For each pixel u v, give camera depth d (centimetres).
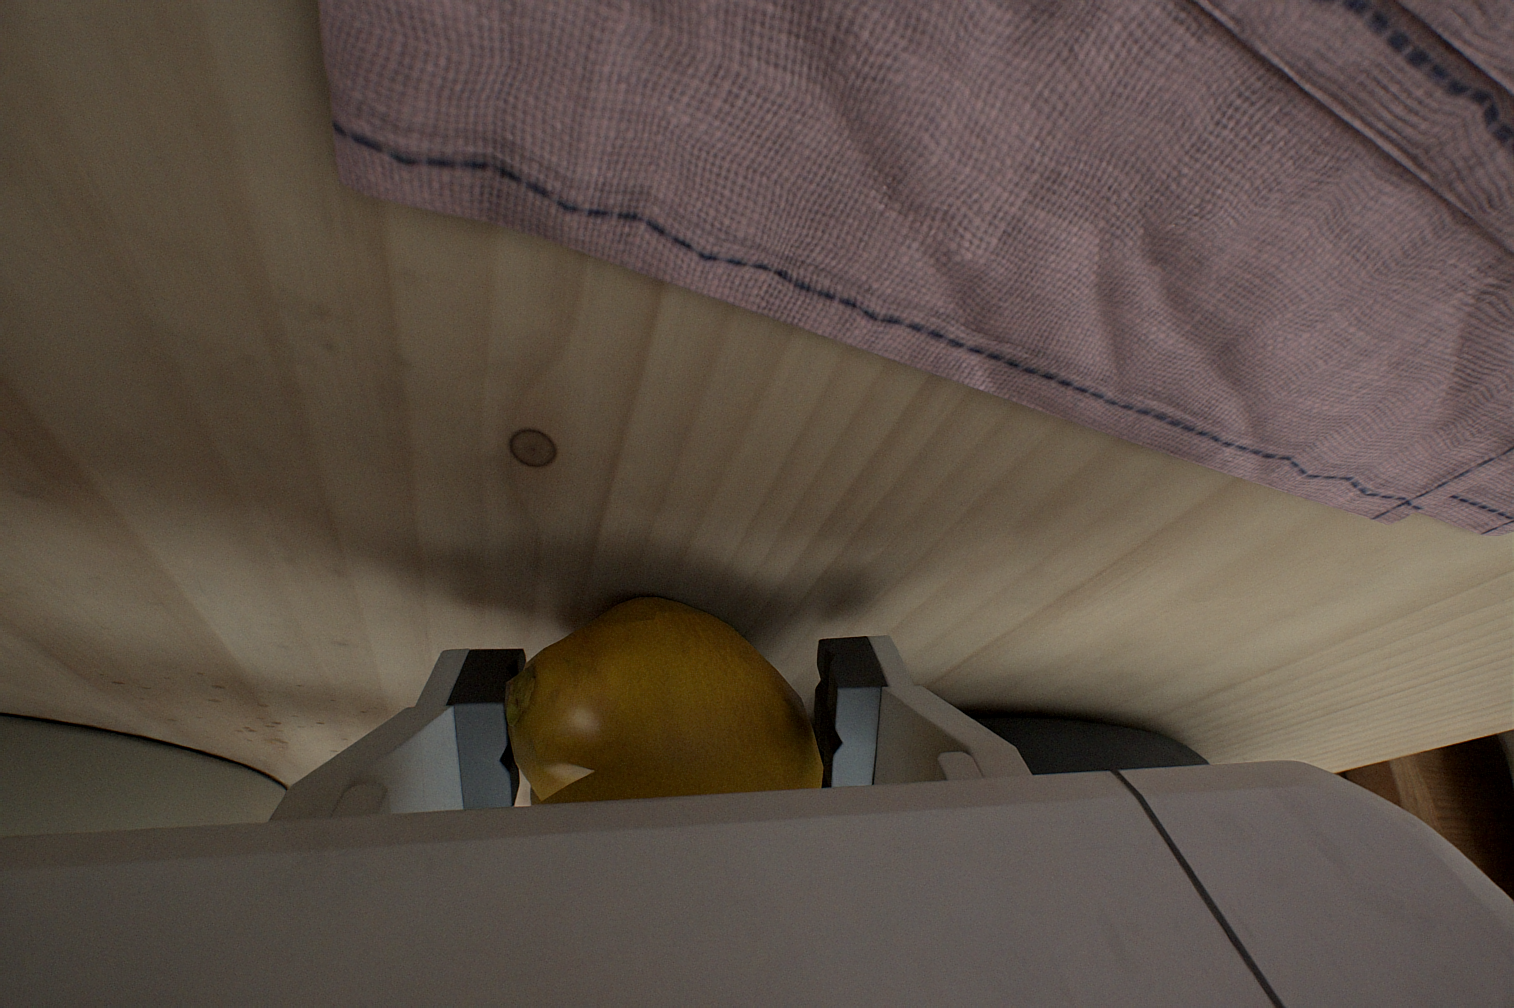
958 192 6.5
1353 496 10.9
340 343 8.2
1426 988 6.9
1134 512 11.7
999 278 7.3
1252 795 9.0
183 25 5.5
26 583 12.9
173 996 6.3
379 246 7.2
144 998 6.3
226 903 7.1
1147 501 11.4
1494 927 7.5
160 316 7.8
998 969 6.9
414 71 5.3
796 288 7.4
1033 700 19.9
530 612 14.4
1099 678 18.4
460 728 11.6
